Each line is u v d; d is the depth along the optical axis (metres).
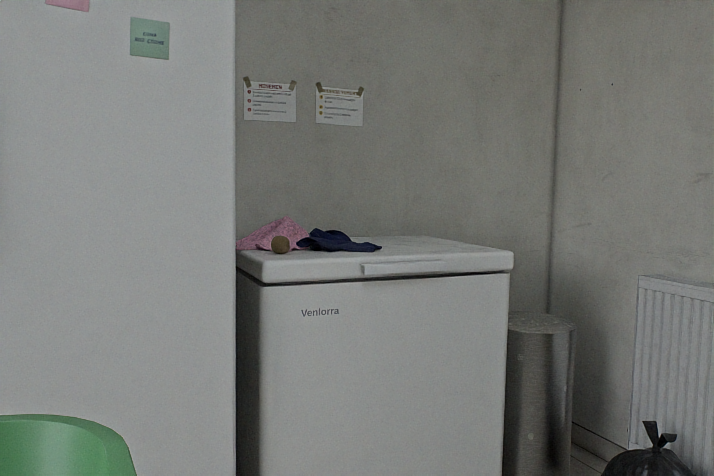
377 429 1.643
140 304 1.307
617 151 2.254
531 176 2.515
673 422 1.917
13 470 0.320
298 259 1.515
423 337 1.676
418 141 2.286
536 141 2.509
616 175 2.260
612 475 1.796
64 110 1.215
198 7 1.300
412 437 1.691
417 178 2.299
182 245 1.332
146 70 1.270
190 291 1.348
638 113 2.165
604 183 2.314
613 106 2.266
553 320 2.082
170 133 1.300
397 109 2.238
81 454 0.311
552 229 2.577
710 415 1.797
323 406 1.572
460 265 1.699
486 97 2.391
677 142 2.025
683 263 2.014
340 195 2.178
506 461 2.049
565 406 2.031
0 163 1.178
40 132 1.201
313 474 1.578
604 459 2.331
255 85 2.017
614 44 2.256
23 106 1.185
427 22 2.256
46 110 1.202
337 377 1.581
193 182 1.329
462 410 1.752
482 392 1.775
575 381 2.474
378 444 1.649
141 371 1.321
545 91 2.505
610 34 2.272
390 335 1.633
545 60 2.490
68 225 1.236
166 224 1.314
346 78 2.147
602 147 2.319
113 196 1.266
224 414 1.405
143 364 1.321
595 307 2.368
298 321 1.523
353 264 1.565
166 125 1.295
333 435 1.591
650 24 2.111
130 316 1.301
